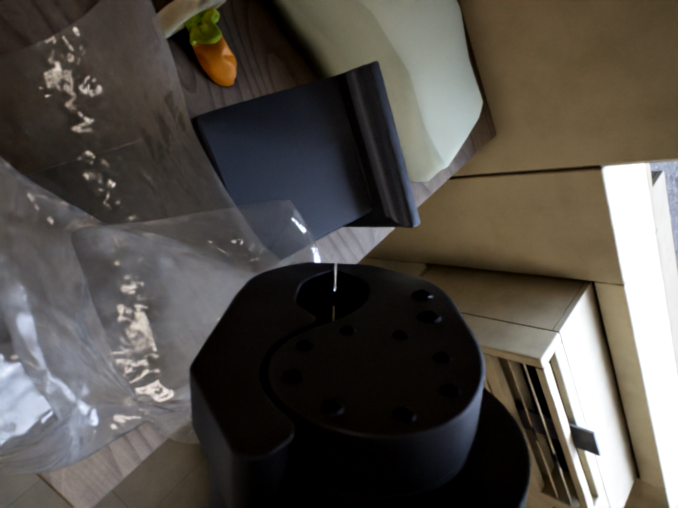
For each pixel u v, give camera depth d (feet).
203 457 4.750
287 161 0.876
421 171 1.841
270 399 0.274
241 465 0.231
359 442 0.249
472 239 3.166
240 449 0.233
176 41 1.413
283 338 0.347
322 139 0.927
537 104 2.321
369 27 1.479
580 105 2.189
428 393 0.286
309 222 0.915
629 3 1.847
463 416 0.270
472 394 0.287
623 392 3.079
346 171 0.971
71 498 1.315
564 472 3.273
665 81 1.918
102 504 4.160
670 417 3.318
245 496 0.235
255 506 0.237
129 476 4.292
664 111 1.982
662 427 3.212
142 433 1.427
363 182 1.004
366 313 0.394
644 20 1.847
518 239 2.902
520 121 2.433
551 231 2.706
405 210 1.001
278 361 0.314
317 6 1.466
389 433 0.249
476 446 0.306
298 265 0.578
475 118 1.954
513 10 2.141
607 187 2.353
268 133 0.848
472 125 1.953
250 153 0.826
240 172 0.815
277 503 0.245
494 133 2.543
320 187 0.929
